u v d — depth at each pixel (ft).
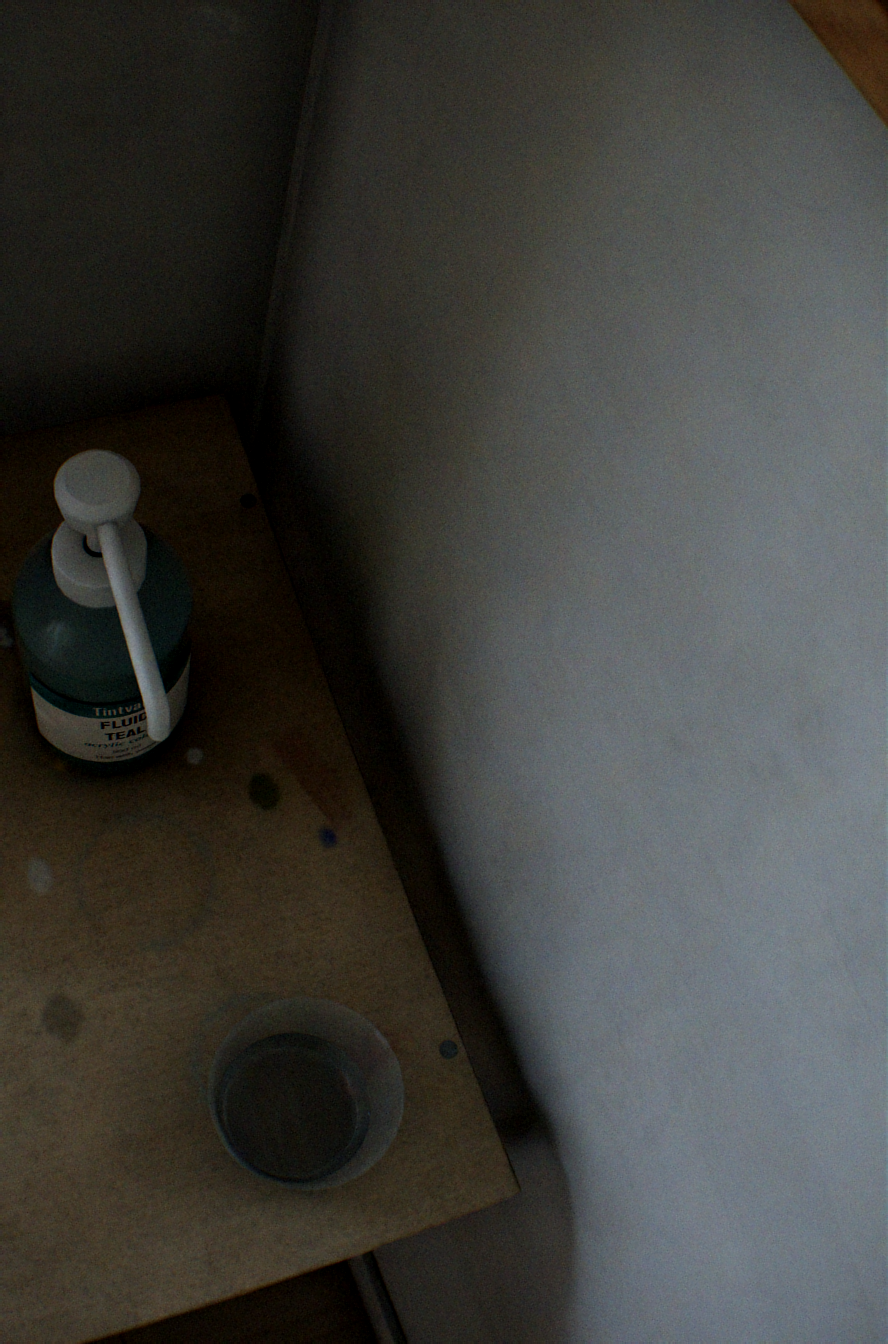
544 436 1.312
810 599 0.963
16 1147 1.578
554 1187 1.856
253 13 1.529
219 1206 1.606
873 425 0.846
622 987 1.456
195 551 2.033
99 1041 1.668
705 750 1.163
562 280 1.195
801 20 0.791
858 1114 1.050
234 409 2.327
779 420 0.943
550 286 1.220
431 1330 3.047
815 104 0.806
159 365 2.128
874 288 0.807
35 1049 1.642
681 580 1.133
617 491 1.200
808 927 1.067
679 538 1.119
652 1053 1.421
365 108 1.538
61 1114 1.612
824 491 0.914
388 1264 3.344
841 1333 1.147
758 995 1.170
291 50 1.611
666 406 1.084
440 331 1.493
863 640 0.914
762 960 1.150
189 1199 1.601
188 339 2.095
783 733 1.039
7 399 2.047
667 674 1.196
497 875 1.758
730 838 1.157
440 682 1.785
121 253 1.848
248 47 1.579
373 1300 3.524
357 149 1.597
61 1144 1.594
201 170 1.756
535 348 1.282
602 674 1.321
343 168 1.660
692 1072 1.336
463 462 1.525
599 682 1.332
